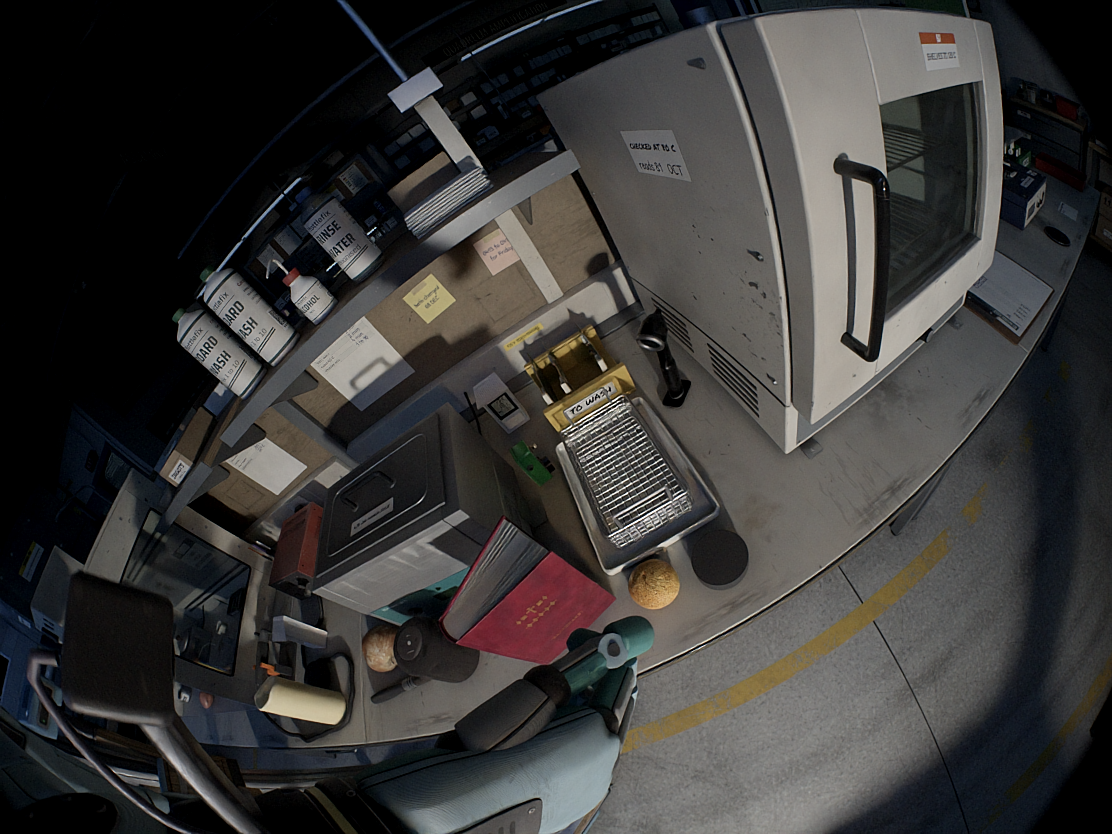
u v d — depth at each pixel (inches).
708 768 32.34
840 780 22.02
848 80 5.03
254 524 45.10
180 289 156.96
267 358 23.92
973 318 14.76
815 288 9.77
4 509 63.14
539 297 35.53
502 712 4.58
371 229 124.47
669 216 16.41
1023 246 11.96
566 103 16.66
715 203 11.99
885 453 16.00
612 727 4.78
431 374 38.27
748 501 19.79
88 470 94.53
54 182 32.51
